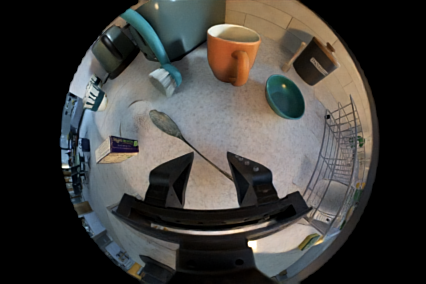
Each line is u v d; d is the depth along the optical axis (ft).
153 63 0.581
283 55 0.631
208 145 0.529
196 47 0.567
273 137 0.543
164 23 0.208
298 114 0.469
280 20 0.324
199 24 0.368
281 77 0.472
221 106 0.551
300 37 0.379
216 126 0.539
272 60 0.610
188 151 0.523
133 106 0.540
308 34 0.259
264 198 0.200
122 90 0.553
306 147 0.545
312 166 0.542
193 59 0.585
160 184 0.210
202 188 0.507
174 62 0.581
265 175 0.238
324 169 0.534
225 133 0.537
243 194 0.321
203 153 0.525
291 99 0.530
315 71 0.414
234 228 0.207
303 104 0.455
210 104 0.550
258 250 0.456
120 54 0.324
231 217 0.165
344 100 0.472
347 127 0.605
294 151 0.539
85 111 3.441
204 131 0.535
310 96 0.591
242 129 0.542
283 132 0.548
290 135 0.548
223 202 0.502
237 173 0.382
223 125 0.541
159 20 0.168
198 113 0.544
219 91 0.560
